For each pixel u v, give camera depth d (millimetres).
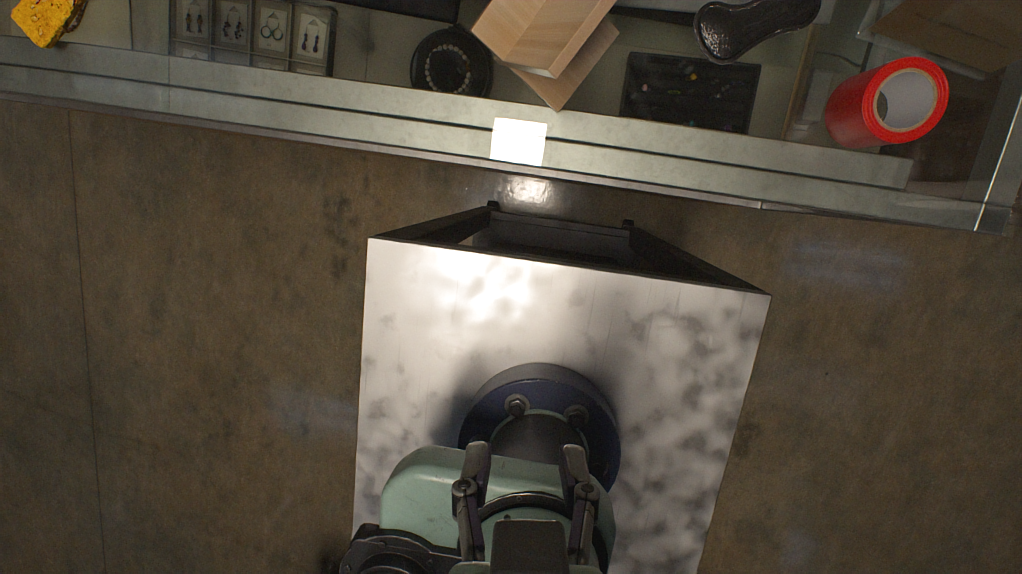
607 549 341
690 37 771
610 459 477
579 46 266
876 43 562
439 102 410
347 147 848
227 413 1590
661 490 530
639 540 547
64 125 1409
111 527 1746
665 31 772
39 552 1808
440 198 1364
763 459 1463
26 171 1453
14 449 1703
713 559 1559
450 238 726
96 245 1490
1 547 1823
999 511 1437
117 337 1560
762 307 474
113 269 1504
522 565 132
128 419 1630
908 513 1463
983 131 930
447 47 758
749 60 772
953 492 1435
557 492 336
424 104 411
